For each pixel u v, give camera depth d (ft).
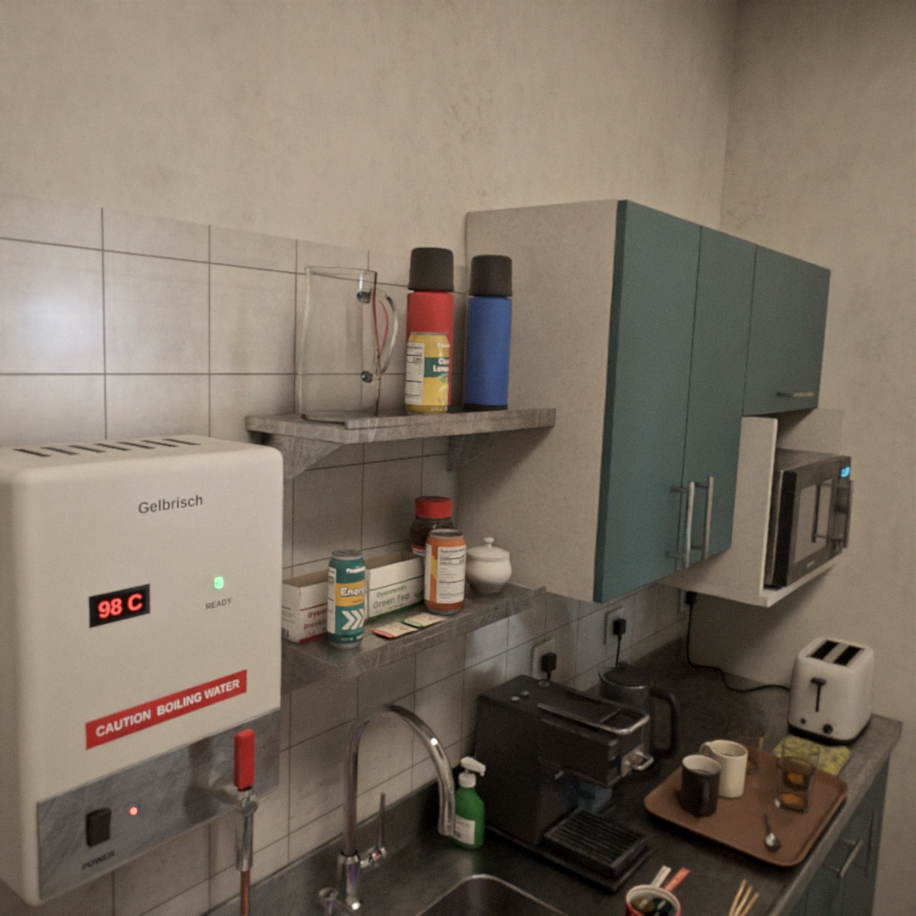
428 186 4.745
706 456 5.589
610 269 4.448
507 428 4.361
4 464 2.646
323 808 4.603
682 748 6.603
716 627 8.344
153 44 3.375
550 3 5.465
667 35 6.767
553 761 4.987
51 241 3.122
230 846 4.118
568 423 4.688
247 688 3.283
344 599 3.778
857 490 7.409
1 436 3.060
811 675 6.850
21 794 2.663
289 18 3.876
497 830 5.296
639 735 5.000
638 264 4.537
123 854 2.920
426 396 4.044
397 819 5.082
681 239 4.920
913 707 7.255
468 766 5.150
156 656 2.946
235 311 3.793
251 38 3.729
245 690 3.274
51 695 2.663
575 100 5.823
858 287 7.278
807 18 7.375
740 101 7.800
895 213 7.052
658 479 5.041
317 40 4.017
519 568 4.982
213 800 3.201
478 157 5.064
